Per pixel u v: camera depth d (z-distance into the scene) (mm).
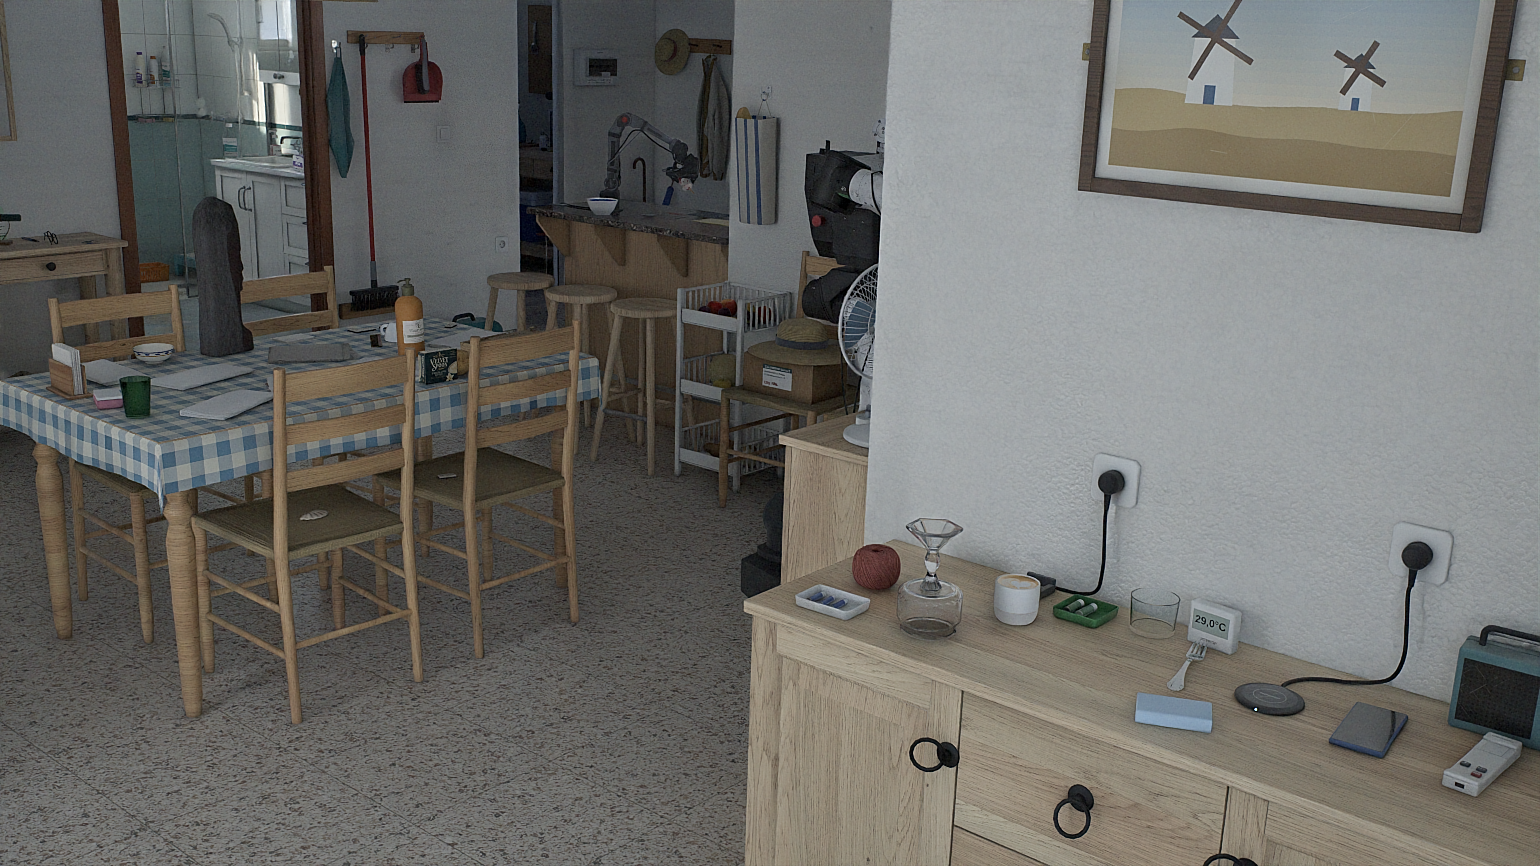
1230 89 2244
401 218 7441
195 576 3651
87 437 3667
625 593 4641
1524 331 2047
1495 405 2088
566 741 3679
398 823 3281
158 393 3886
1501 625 2137
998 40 2492
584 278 6738
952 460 2710
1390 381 2176
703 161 9293
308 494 4067
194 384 3943
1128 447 2473
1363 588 2259
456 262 7761
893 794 2382
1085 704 2157
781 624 2457
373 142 7229
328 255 7146
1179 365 2387
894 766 2370
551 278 6393
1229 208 2286
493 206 7878
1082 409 2516
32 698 3806
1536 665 2042
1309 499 2288
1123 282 2425
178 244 9824
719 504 5508
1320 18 2139
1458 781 1939
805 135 5531
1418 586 2204
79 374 3807
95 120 6171
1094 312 2469
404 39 7233
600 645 4250
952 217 2615
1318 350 2237
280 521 3591
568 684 3994
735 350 5957
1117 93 2363
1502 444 2092
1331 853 1913
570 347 4165
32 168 6013
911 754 2293
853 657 2383
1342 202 2158
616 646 4247
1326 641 2312
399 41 7213
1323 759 2017
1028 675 2248
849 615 2428
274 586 4438
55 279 6171
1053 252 2498
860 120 5356
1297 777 1965
